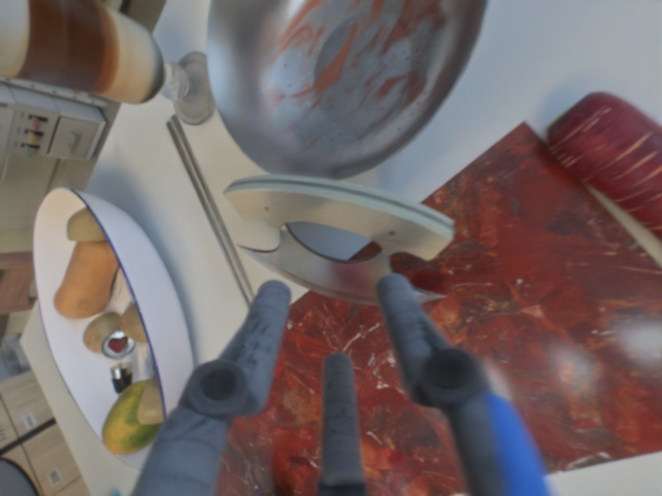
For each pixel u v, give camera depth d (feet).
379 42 0.638
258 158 0.603
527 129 0.556
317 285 0.765
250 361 0.236
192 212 1.040
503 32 0.553
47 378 1.980
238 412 0.209
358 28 0.654
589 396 0.574
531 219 0.574
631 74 0.483
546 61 0.531
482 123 0.591
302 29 0.684
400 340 0.258
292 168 0.619
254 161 0.589
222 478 1.197
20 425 4.547
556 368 0.593
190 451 0.165
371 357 0.788
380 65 0.644
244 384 0.212
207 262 1.044
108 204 1.053
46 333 1.263
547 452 0.624
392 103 0.644
